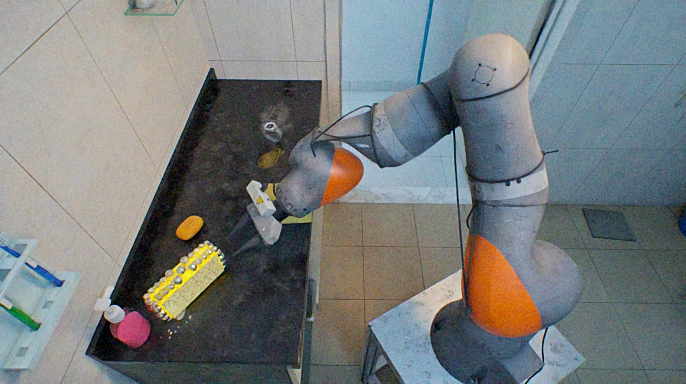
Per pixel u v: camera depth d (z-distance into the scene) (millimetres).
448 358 946
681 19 1290
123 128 891
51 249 676
